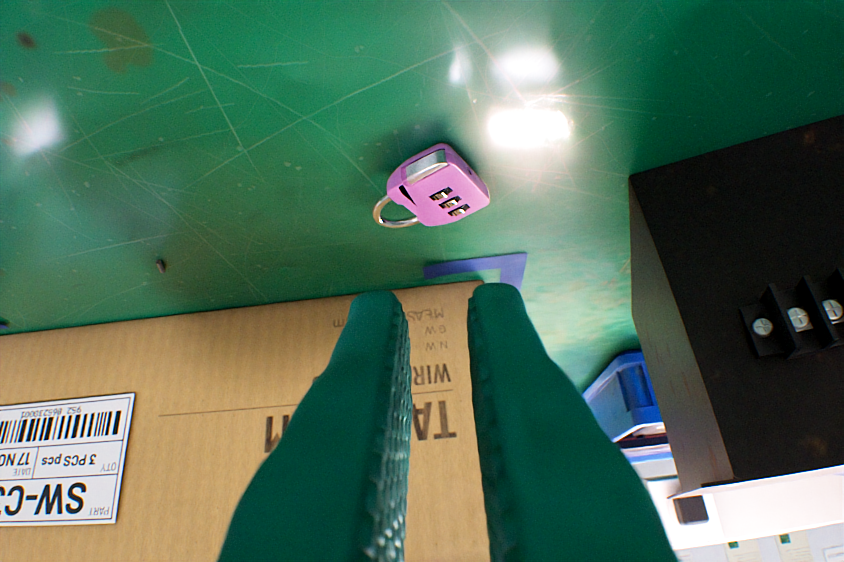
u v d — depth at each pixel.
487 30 0.119
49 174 0.152
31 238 0.183
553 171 0.170
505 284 0.069
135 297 0.233
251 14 0.111
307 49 0.121
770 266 0.140
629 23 0.118
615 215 0.197
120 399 0.230
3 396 0.241
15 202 0.163
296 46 0.120
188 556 0.193
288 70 0.126
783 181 0.148
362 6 0.111
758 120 0.151
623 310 0.288
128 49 0.116
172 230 0.186
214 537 0.195
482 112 0.144
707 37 0.122
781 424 0.122
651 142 0.159
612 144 0.159
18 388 0.242
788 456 0.118
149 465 0.214
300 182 0.167
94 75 0.121
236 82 0.128
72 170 0.152
